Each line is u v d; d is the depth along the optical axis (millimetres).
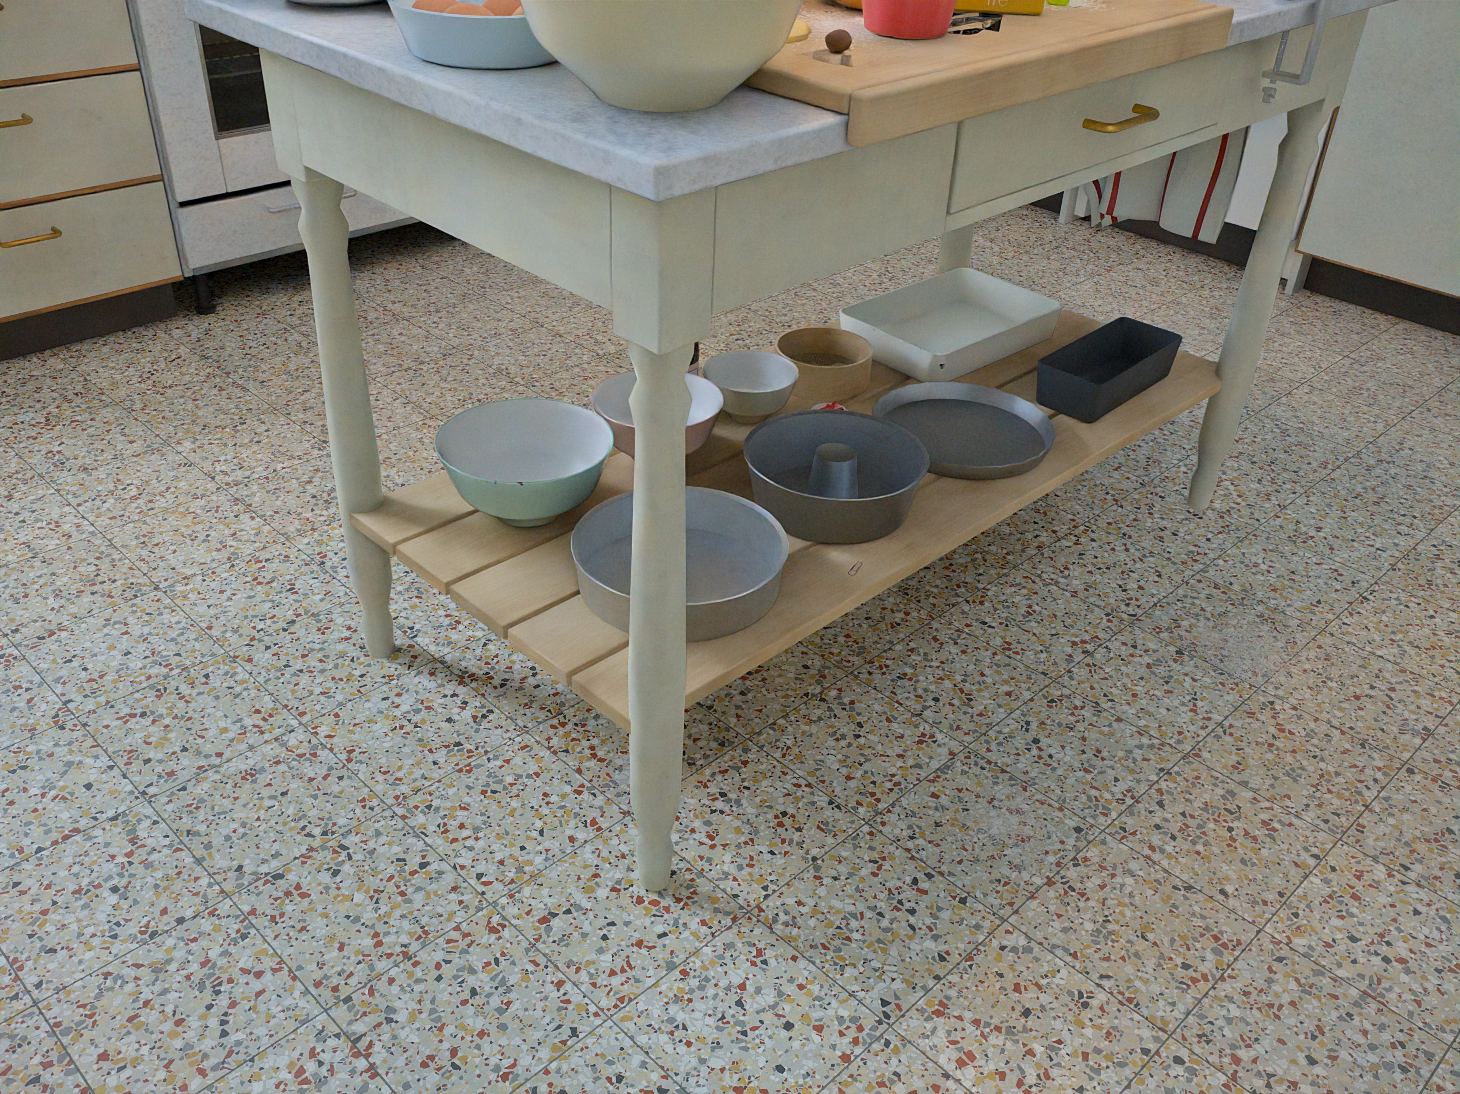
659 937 1391
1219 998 1356
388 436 2289
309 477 2161
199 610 1842
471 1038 1278
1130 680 1796
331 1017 1292
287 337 2614
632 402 1118
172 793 1540
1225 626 1913
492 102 1017
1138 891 1474
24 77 2234
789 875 1472
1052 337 2176
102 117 2349
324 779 1570
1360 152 2799
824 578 1548
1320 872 1511
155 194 2471
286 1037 1271
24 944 1352
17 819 1497
